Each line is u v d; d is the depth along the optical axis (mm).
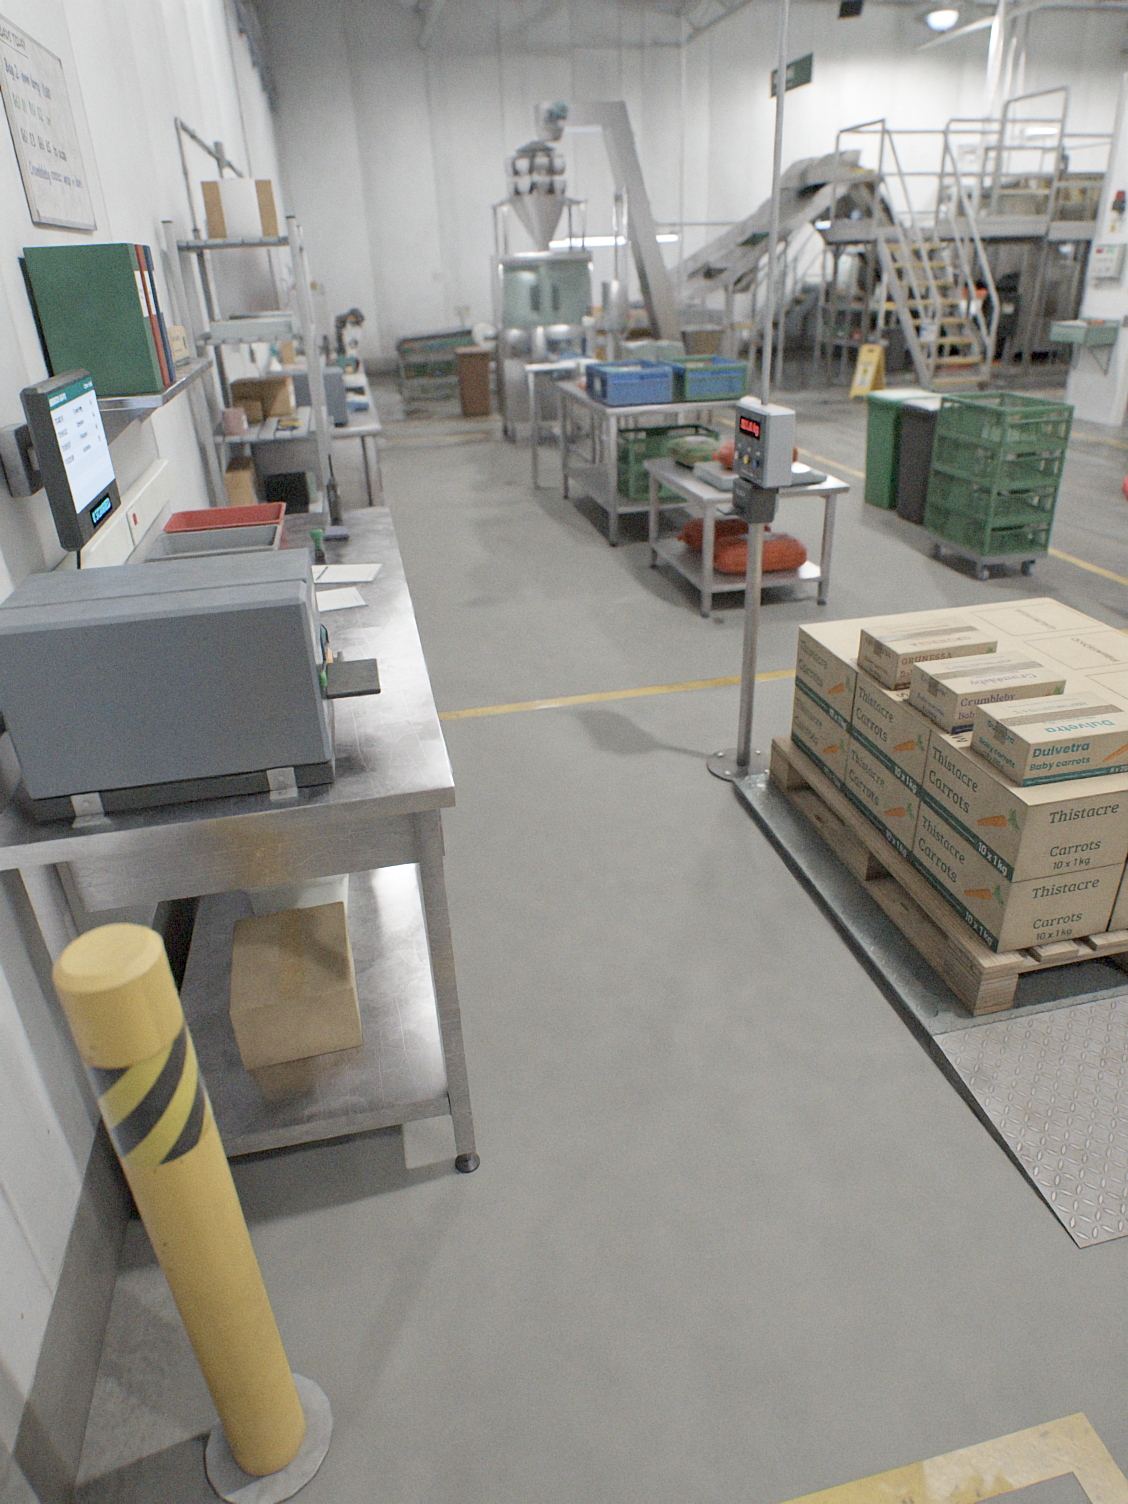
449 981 1705
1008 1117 1971
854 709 2696
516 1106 2077
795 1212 1822
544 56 14852
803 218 13277
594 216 16032
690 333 9452
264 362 7615
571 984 2421
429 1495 1415
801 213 13233
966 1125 1988
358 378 6385
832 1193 1856
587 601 5096
